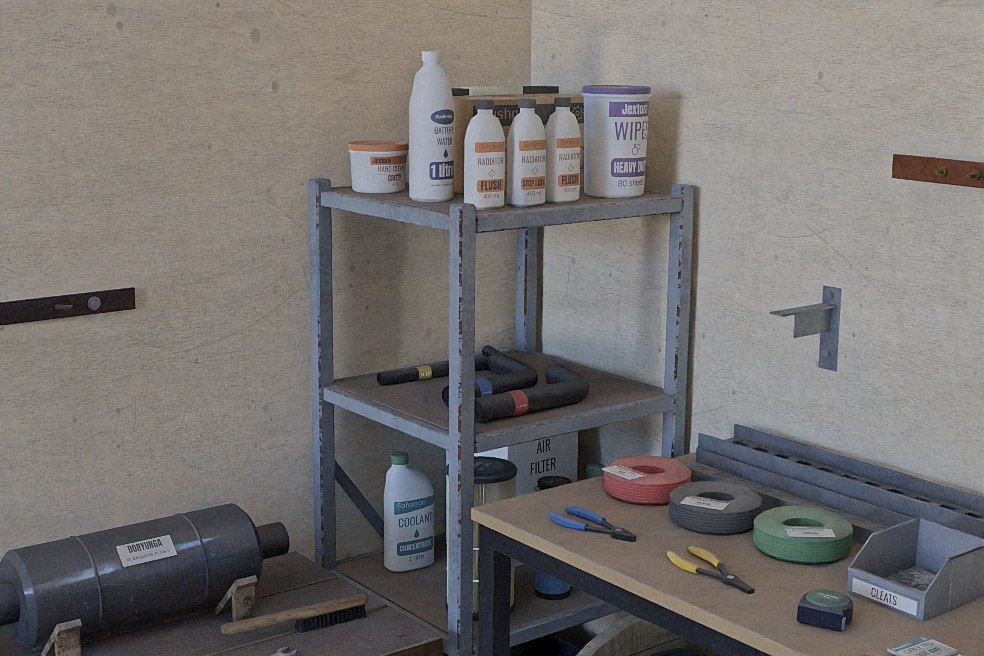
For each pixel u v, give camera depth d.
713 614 1.959
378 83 2.876
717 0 2.656
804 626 1.920
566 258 3.090
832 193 2.499
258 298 2.792
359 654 2.449
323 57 2.788
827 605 1.908
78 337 2.577
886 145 2.396
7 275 2.477
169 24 2.581
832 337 2.533
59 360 2.563
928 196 2.342
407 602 2.771
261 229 2.770
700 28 2.699
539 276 3.170
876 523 2.316
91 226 2.556
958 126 2.280
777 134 2.582
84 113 2.512
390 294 2.983
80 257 2.554
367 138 2.883
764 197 2.625
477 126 2.467
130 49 2.544
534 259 3.128
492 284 3.146
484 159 2.476
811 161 2.527
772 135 2.591
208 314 2.731
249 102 2.707
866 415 2.498
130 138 2.573
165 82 2.596
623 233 2.938
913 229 2.373
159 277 2.655
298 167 2.797
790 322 2.611
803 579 2.084
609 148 2.664
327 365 2.846
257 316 2.798
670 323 2.782
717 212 2.722
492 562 2.372
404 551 2.909
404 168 2.749
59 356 2.561
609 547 2.208
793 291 2.597
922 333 2.384
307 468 2.930
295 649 2.449
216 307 2.739
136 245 2.616
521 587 2.850
